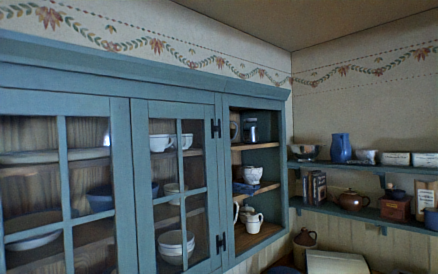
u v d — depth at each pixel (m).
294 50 1.937
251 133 1.226
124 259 0.653
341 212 1.530
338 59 1.718
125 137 0.659
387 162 1.411
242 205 1.491
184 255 0.799
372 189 1.604
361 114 1.629
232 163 1.430
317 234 1.891
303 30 1.563
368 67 1.587
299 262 1.794
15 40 0.471
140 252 0.686
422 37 1.387
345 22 1.473
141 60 0.656
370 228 1.622
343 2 1.242
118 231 0.643
